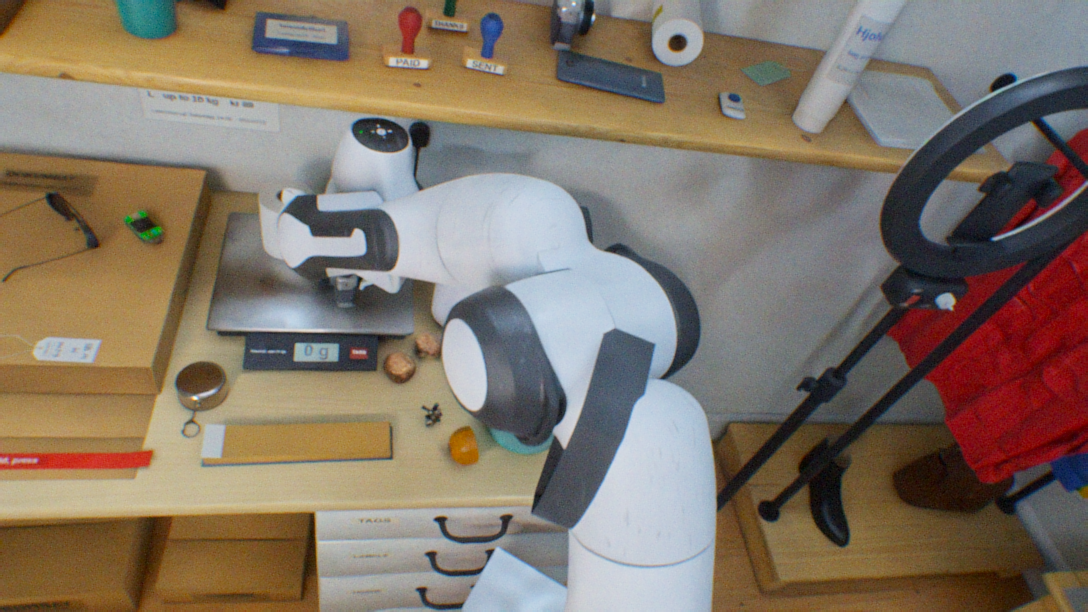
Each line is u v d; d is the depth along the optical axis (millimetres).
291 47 822
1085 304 1286
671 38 1032
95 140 1151
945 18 1173
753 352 1896
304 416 1008
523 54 956
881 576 1917
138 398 967
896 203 829
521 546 1173
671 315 555
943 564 1973
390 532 1062
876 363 2022
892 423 2303
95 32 781
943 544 2016
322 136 1200
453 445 984
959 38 1206
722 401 2082
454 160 1274
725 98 982
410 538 1096
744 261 1596
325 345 1062
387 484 970
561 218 564
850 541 1953
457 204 602
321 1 928
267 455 938
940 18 1171
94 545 1494
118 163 1149
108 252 1032
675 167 1353
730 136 940
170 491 899
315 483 948
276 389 1025
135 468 906
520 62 941
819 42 1178
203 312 1082
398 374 1061
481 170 1299
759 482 2011
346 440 977
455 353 499
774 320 1791
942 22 1178
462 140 1242
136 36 788
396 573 1197
